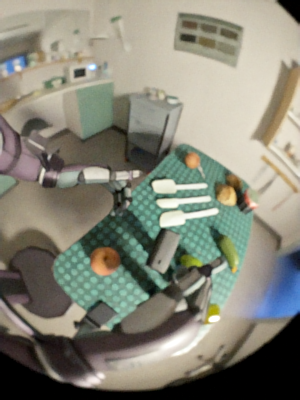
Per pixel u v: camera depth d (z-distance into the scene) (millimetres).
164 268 184
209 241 348
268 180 838
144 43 989
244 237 337
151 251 224
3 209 1041
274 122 543
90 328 134
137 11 702
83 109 1474
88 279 263
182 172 560
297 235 440
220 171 583
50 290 495
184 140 1439
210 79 848
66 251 311
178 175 546
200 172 558
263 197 944
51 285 525
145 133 1240
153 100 1148
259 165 880
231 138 1014
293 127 424
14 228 937
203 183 523
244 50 439
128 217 409
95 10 863
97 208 1242
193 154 544
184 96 1135
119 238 359
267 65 362
